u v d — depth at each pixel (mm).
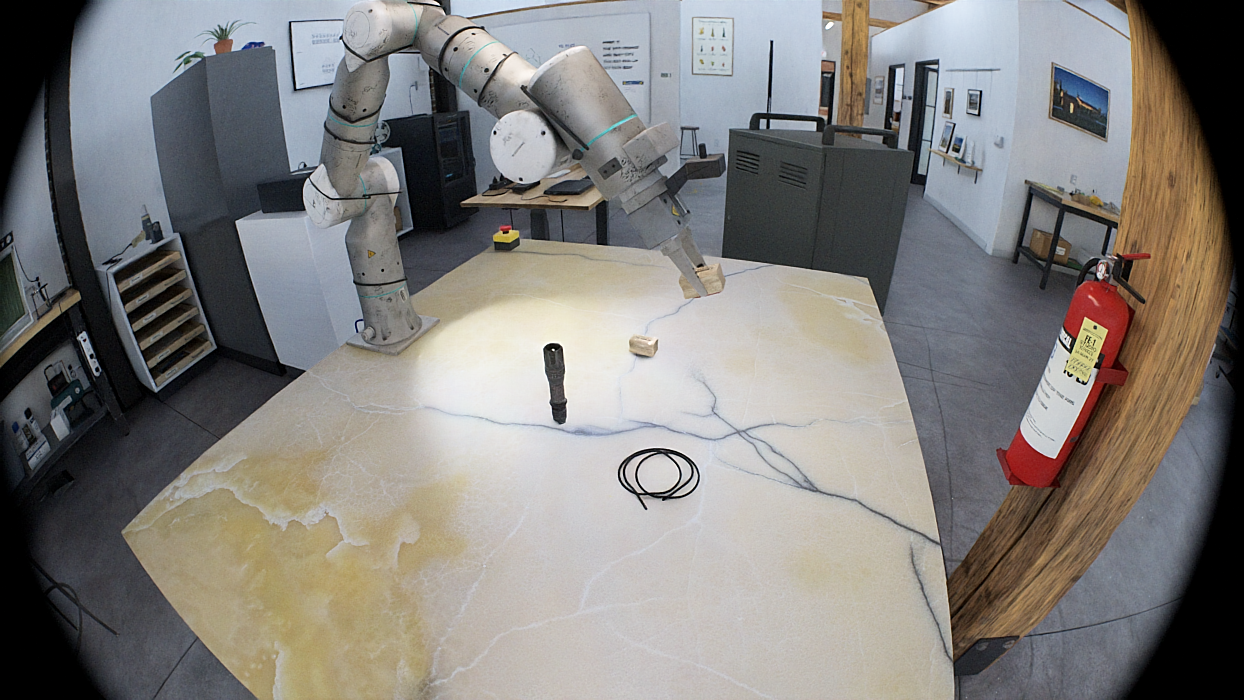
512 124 578
